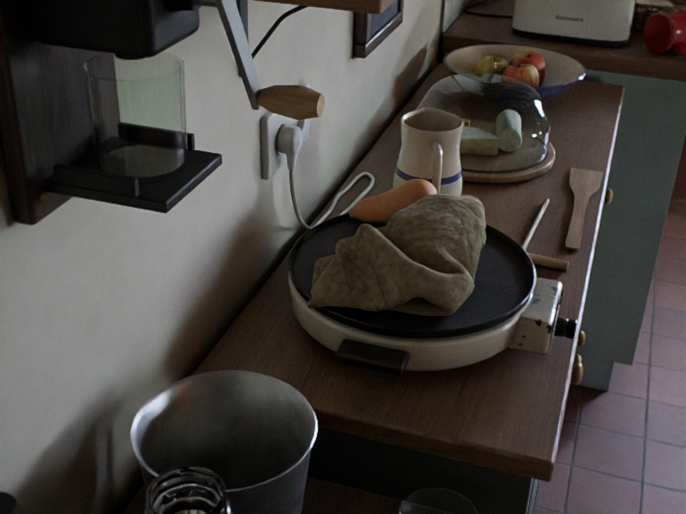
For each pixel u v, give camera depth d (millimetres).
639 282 2260
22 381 757
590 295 2320
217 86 1016
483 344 1036
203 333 1105
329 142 1455
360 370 1068
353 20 1461
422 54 1992
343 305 1027
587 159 1631
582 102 1891
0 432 740
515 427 987
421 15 1915
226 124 1058
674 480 2154
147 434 861
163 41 640
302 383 1044
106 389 897
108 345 885
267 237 1260
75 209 786
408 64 1882
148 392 989
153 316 967
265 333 1129
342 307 1053
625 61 2020
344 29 1424
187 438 916
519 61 1875
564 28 2072
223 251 1118
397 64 1792
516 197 1487
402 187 1198
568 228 1397
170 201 680
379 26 1555
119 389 923
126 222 875
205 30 963
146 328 956
